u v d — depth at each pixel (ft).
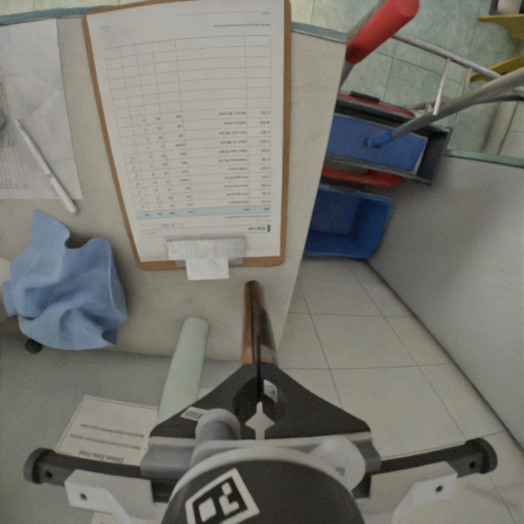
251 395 0.428
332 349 1.765
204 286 1.187
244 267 1.139
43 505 0.672
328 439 0.197
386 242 2.829
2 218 0.935
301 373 1.541
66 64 0.662
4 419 0.904
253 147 0.850
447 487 0.186
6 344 1.276
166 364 1.404
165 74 0.704
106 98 0.724
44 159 0.810
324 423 0.276
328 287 2.574
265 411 0.432
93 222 0.982
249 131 0.820
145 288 1.180
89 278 1.086
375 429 1.214
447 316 1.823
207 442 0.201
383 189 2.933
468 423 1.235
